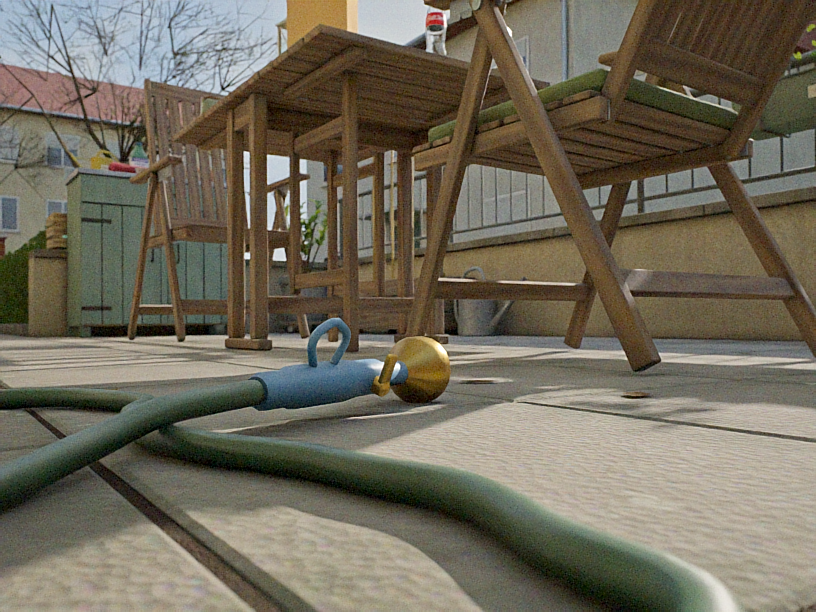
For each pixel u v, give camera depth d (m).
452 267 3.870
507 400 0.687
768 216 2.423
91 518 0.280
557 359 1.358
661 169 1.486
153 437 0.404
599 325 3.022
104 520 0.277
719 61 1.194
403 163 2.383
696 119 1.273
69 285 4.036
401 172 2.388
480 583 0.206
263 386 0.473
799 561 0.226
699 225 2.636
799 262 2.337
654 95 1.178
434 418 0.555
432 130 1.430
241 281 2.054
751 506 0.291
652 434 0.473
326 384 0.518
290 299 2.056
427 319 1.388
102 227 3.806
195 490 0.323
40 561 0.231
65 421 0.559
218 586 0.208
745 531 0.257
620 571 0.180
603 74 1.103
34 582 0.213
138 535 0.257
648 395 0.714
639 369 0.960
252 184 1.913
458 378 0.933
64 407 0.653
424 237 4.260
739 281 1.219
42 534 0.260
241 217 2.058
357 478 0.304
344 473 0.310
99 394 0.620
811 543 0.244
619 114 1.181
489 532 0.256
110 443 0.363
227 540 0.249
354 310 1.751
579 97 1.104
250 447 0.354
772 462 0.381
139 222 3.912
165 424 0.403
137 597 0.200
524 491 0.317
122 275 3.860
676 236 2.716
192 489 0.325
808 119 2.239
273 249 2.977
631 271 1.041
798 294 1.315
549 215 3.404
